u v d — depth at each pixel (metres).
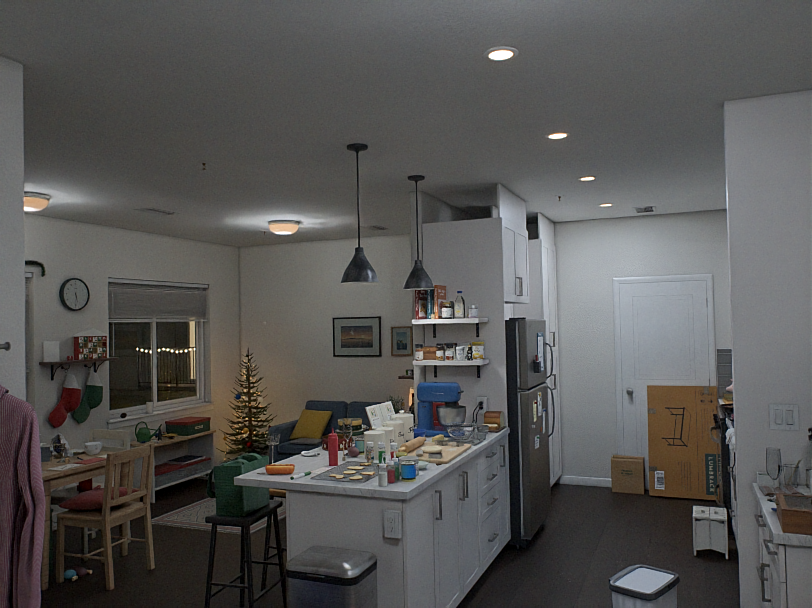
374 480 3.276
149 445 4.666
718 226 6.317
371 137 3.614
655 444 6.305
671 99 3.095
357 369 7.753
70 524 4.440
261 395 7.920
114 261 6.567
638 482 6.362
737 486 3.100
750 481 3.076
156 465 6.901
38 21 2.175
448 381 5.001
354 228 7.022
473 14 2.194
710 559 4.610
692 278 6.391
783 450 3.027
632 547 4.886
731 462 4.948
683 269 6.429
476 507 4.094
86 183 4.587
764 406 3.058
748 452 3.081
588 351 6.758
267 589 3.732
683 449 6.204
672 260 6.468
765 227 3.067
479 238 4.925
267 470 3.444
